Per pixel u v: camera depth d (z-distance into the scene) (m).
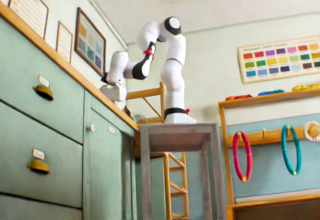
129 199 1.741
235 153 3.203
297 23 3.641
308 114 3.299
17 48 0.994
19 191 0.915
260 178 3.232
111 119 1.647
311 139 3.048
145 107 3.802
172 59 2.036
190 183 3.401
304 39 3.546
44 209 1.015
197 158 3.464
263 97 3.318
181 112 1.946
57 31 2.571
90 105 1.444
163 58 3.942
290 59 3.519
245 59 3.656
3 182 0.857
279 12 3.627
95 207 1.365
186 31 3.943
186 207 3.154
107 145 1.578
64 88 1.250
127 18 3.655
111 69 1.844
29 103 1.024
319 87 3.193
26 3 2.186
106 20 3.546
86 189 1.300
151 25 2.033
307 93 3.266
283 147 3.100
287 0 3.429
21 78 0.999
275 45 3.615
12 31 0.977
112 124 1.668
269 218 3.089
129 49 4.108
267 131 3.330
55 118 1.161
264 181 3.213
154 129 1.759
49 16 2.482
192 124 1.777
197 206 3.308
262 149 3.317
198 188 3.363
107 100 1.599
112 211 1.517
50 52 1.157
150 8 3.513
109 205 1.497
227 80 3.648
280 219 3.058
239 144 3.365
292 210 3.054
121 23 3.735
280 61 3.542
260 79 3.539
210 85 3.681
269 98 3.348
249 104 3.476
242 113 3.488
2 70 0.915
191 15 3.656
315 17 3.606
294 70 3.469
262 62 3.593
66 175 1.176
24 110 0.995
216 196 1.664
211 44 3.837
